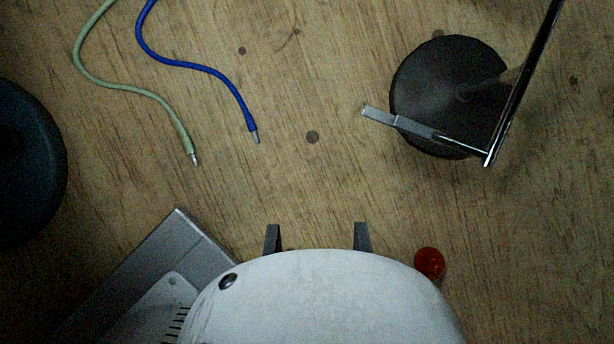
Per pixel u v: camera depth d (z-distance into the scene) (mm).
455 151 245
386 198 261
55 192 248
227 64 252
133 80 252
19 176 239
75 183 258
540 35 157
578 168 260
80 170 257
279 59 252
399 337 65
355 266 79
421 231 264
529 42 252
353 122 256
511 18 250
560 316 271
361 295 72
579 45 253
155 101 253
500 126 160
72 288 265
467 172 260
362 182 260
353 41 251
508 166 260
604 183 262
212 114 255
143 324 221
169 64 248
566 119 257
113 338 213
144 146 256
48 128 244
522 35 252
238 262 259
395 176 260
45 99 253
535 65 157
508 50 252
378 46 251
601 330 272
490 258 266
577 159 260
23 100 239
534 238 265
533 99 256
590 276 268
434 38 240
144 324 221
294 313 68
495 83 182
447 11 250
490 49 239
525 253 266
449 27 251
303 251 86
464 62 235
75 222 261
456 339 73
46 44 249
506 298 269
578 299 270
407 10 249
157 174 258
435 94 234
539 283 268
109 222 261
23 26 248
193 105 254
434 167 259
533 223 264
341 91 254
